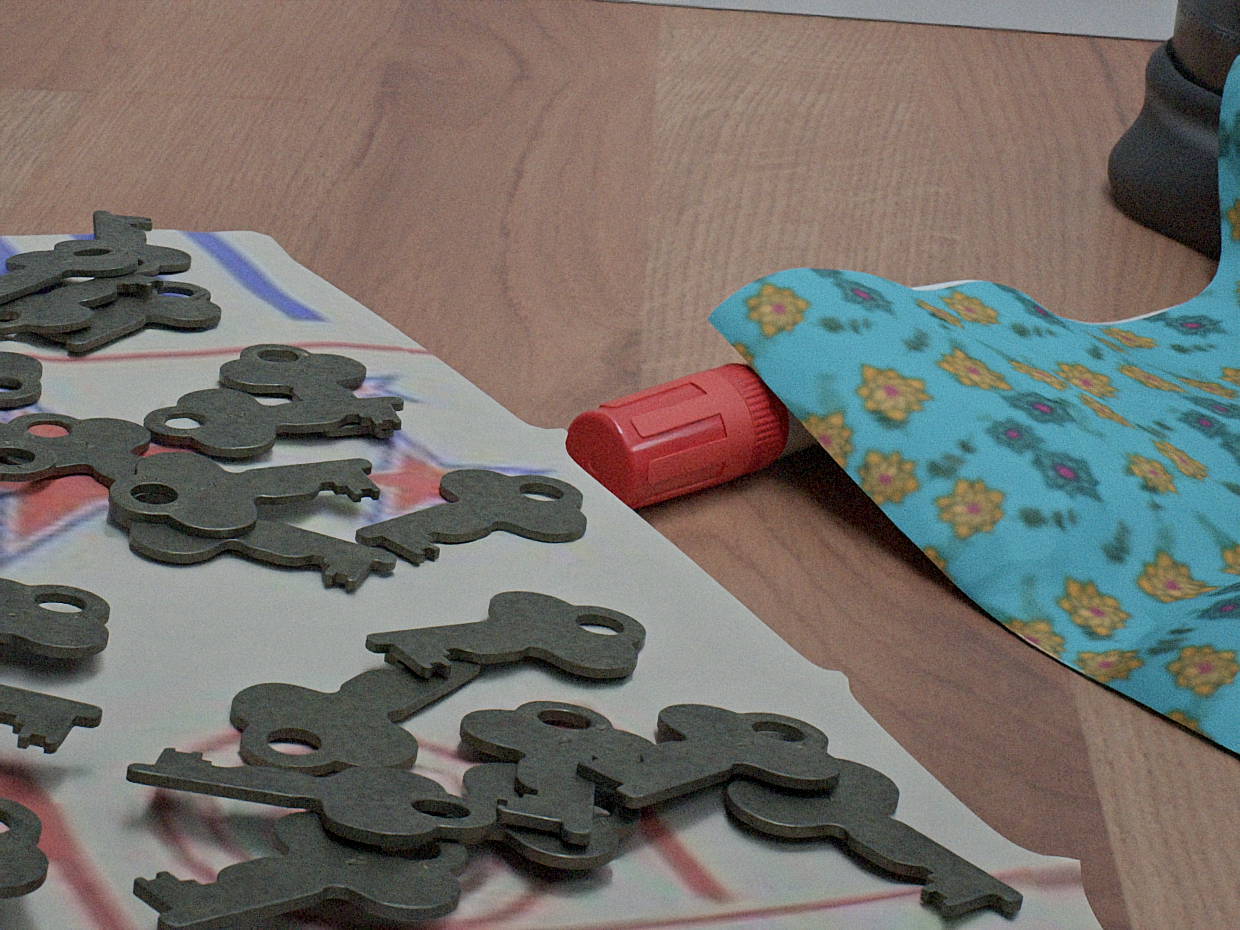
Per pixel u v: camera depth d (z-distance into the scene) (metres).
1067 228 0.844
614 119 0.917
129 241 0.540
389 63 0.962
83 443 0.435
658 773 0.349
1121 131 0.936
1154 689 0.577
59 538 0.406
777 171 0.878
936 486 0.631
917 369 0.660
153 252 0.535
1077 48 1.025
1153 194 0.841
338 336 0.504
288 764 0.347
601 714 0.370
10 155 0.853
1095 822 0.536
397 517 0.421
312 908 0.320
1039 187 0.877
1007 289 0.730
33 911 0.309
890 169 0.886
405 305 0.757
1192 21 0.842
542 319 0.753
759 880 0.341
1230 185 0.795
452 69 0.959
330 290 0.541
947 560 0.619
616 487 0.636
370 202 0.831
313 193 0.836
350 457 0.447
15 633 0.364
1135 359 0.735
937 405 0.649
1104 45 1.031
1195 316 0.776
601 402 0.704
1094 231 0.842
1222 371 0.742
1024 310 0.721
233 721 0.358
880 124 0.928
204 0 1.022
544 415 0.695
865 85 0.968
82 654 0.364
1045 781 0.548
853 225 0.835
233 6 1.017
